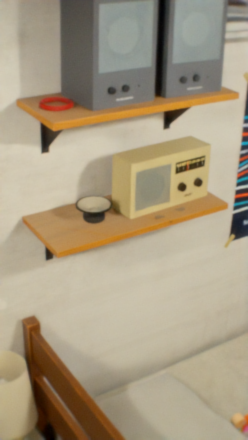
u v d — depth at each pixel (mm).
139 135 1768
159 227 1647
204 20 1498
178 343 2246
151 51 1455
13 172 1594
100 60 1385
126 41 1403
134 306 2039
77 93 1470
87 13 1346
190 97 1553
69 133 1639
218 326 2337
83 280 1872
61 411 1719
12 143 1559
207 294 2222
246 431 1878
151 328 2130
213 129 1915
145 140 1787
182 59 1513
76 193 1730
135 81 1464
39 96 1534
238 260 2241
